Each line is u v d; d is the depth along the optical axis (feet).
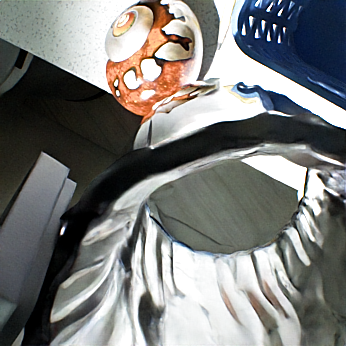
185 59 1.372
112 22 1.481
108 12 1.600
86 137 4.459
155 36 1.367
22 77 3.371
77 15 1.633
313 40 1.397
